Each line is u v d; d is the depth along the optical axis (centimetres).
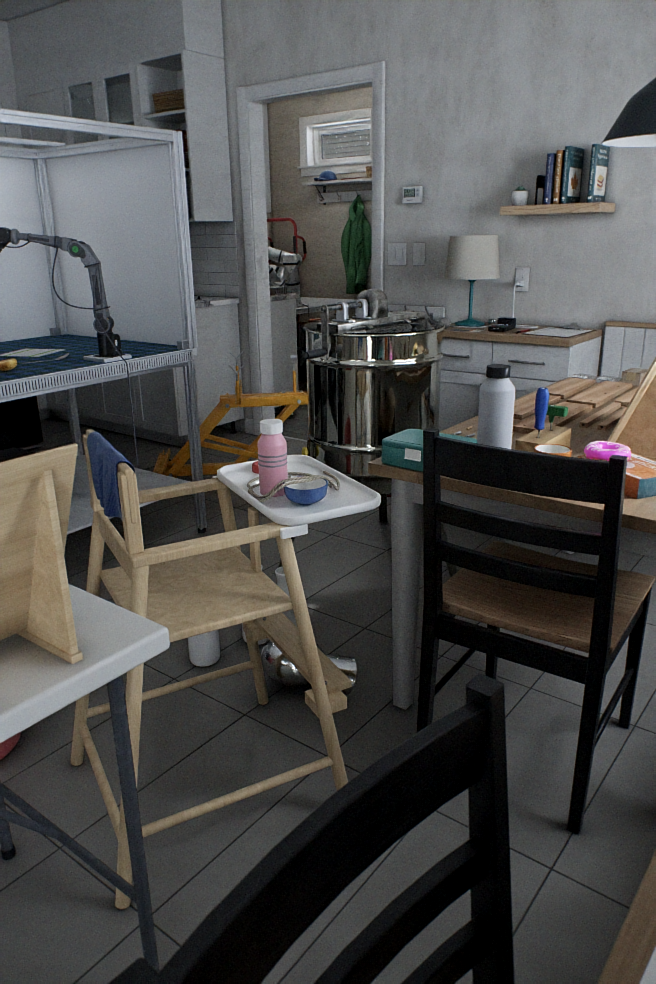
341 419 272.1
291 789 183.7
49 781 187.8
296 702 217.7
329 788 183.7
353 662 216.7
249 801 179.9
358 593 282.9
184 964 45.1
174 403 464.4
